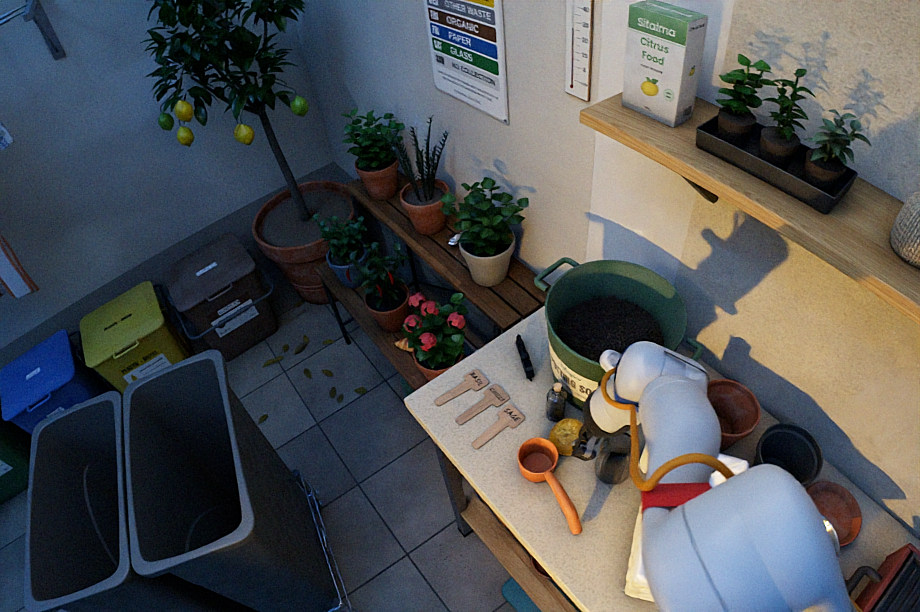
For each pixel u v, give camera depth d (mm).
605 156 1048
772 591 240
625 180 1038
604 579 830
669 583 268
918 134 521
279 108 2250
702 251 960
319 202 2410
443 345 1489
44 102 1618
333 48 1869
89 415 1186
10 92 1517
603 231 1184
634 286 1045
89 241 2036
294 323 2474
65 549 1043
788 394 937
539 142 1204
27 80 1534
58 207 1869
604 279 1058
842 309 748
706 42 716
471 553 1704
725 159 655
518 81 1142
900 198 583
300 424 2106
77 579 1031
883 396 744
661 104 714
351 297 1921
